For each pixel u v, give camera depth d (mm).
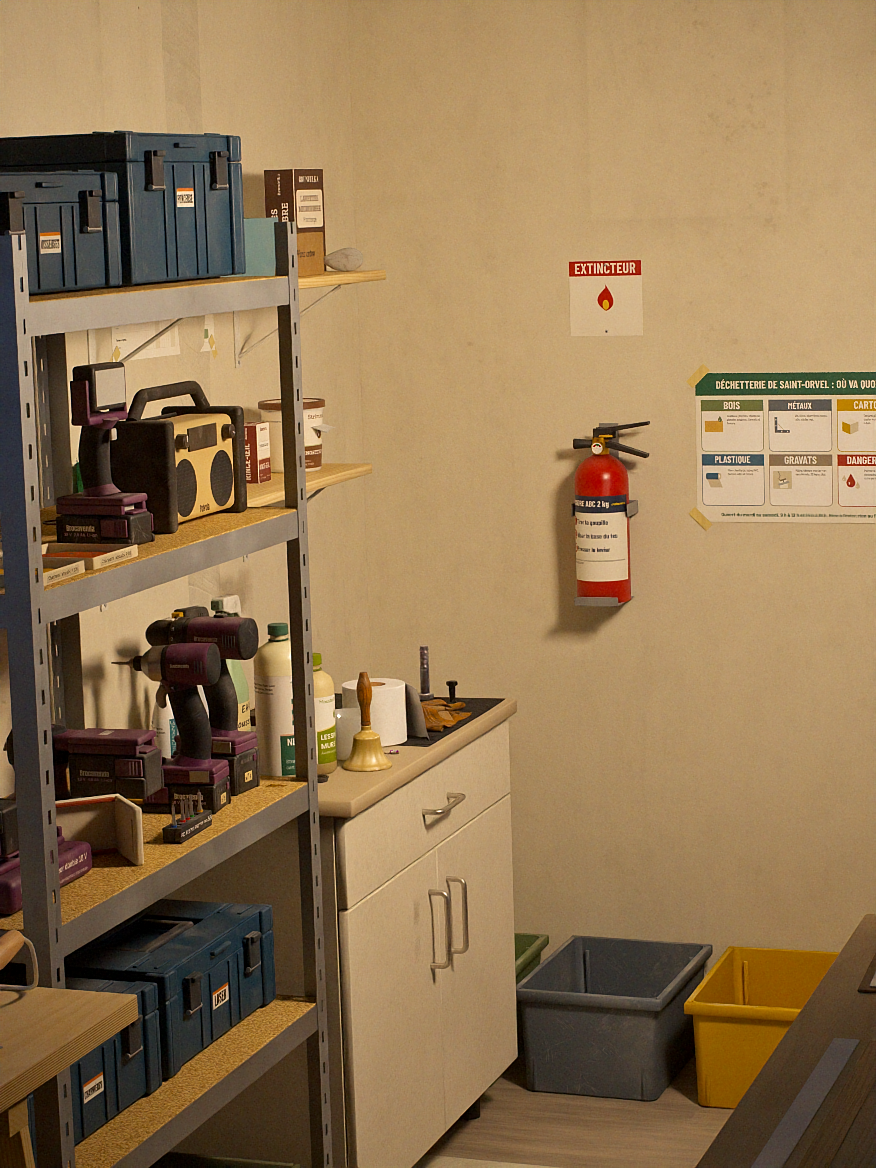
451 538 5522
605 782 5489
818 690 5315
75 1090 3512
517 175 5363
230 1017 3994
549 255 5366
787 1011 4978
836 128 5143
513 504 5467
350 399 5483
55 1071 2980
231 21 4873
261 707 4233
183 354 4699
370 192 5470
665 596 5390
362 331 5519
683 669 5400
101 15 4370
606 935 5537
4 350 3179
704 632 5375
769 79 5171
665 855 5470
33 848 3265
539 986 5289
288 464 4054
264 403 4864
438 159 5412
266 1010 4106
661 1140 4908
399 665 5600
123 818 3629
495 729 4916
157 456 3754
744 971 5385
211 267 3883
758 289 5238
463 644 5547
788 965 5367
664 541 5374
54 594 3279
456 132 5392
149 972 3777
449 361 5467
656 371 5329
